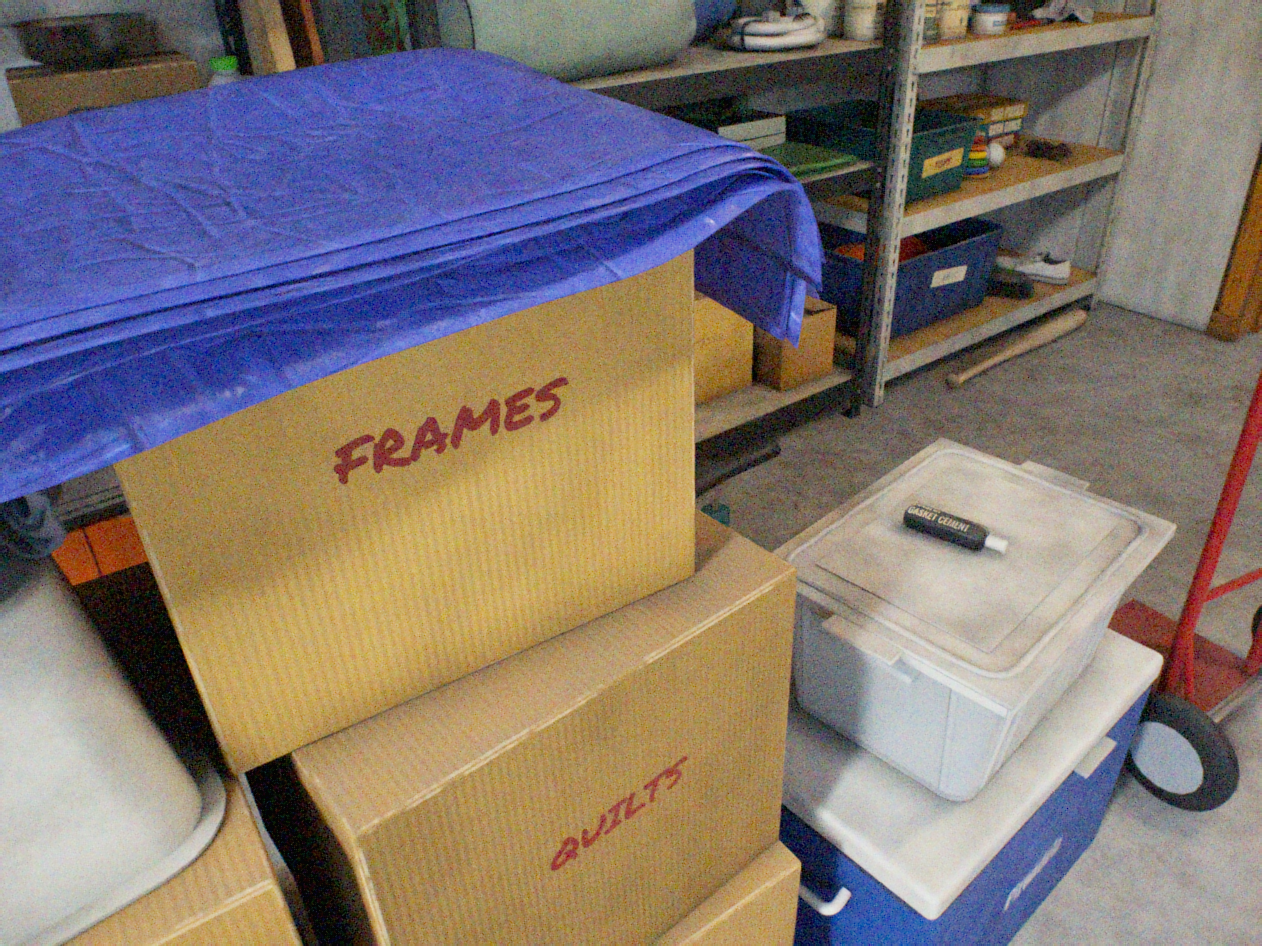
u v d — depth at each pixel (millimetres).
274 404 521
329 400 538
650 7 1835
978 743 1158
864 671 1274
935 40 2382
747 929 944
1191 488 2332
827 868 1109
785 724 884
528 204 506
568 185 528
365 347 462
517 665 699
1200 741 1412
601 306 617
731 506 2324
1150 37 2885
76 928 516
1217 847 1445
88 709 509
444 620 654
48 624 489
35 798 497
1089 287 3284
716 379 2515
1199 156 2983
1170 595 1976
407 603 630
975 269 2956
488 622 678
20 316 373
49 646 489
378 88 702
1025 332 3207
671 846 831
